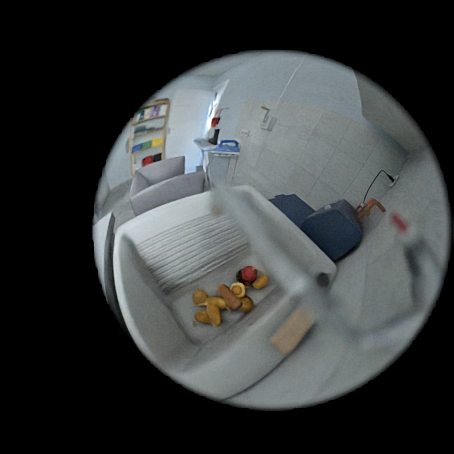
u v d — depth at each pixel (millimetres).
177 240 306
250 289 481
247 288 479
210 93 883
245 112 759
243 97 661
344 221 345
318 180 672
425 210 71
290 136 648
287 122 599
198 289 378
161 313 172
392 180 304
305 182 741
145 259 208
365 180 465
